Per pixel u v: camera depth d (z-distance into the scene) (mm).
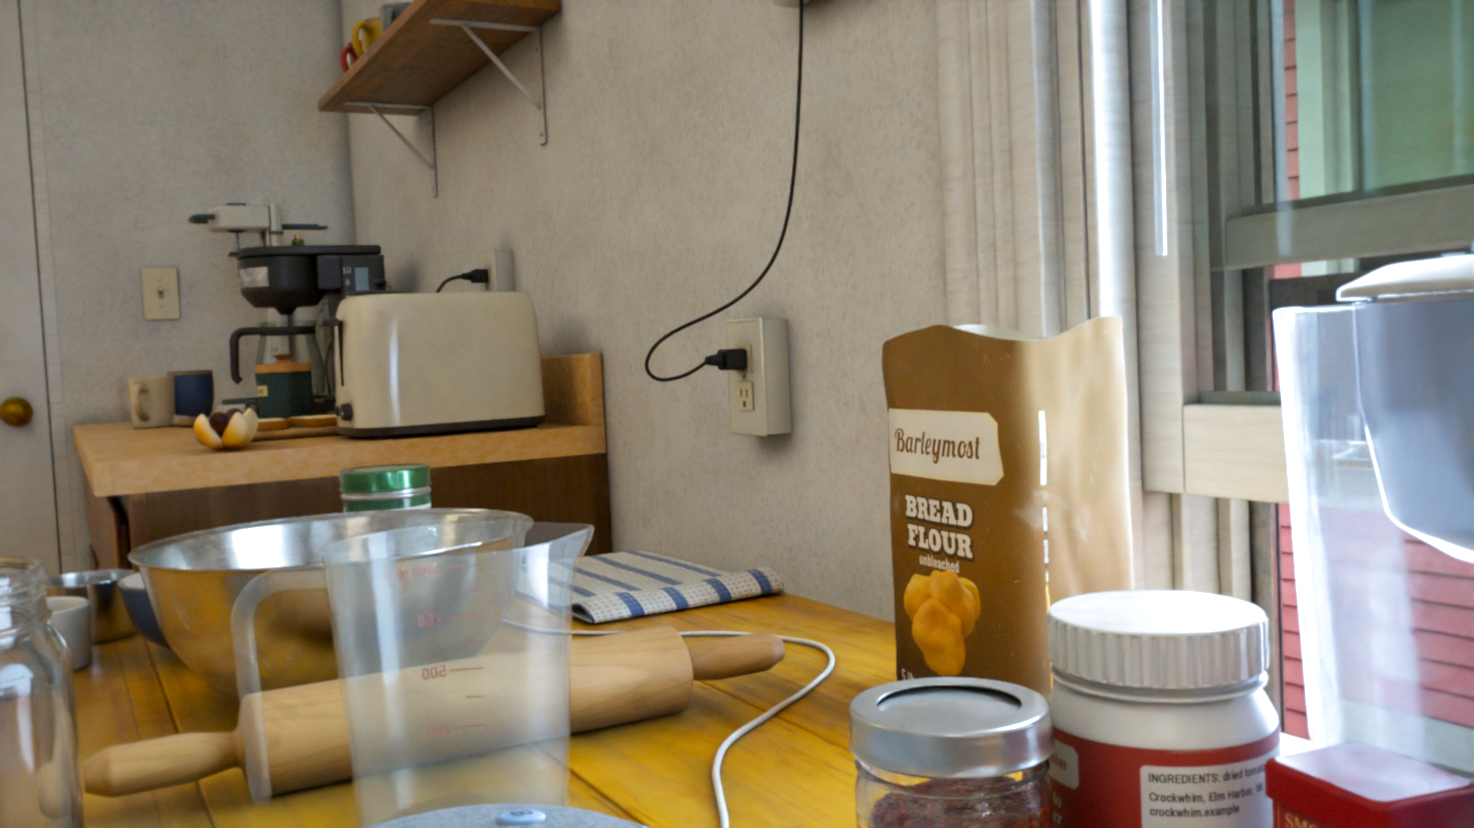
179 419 2309
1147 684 446
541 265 1922
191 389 2523
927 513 762
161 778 651
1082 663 461
